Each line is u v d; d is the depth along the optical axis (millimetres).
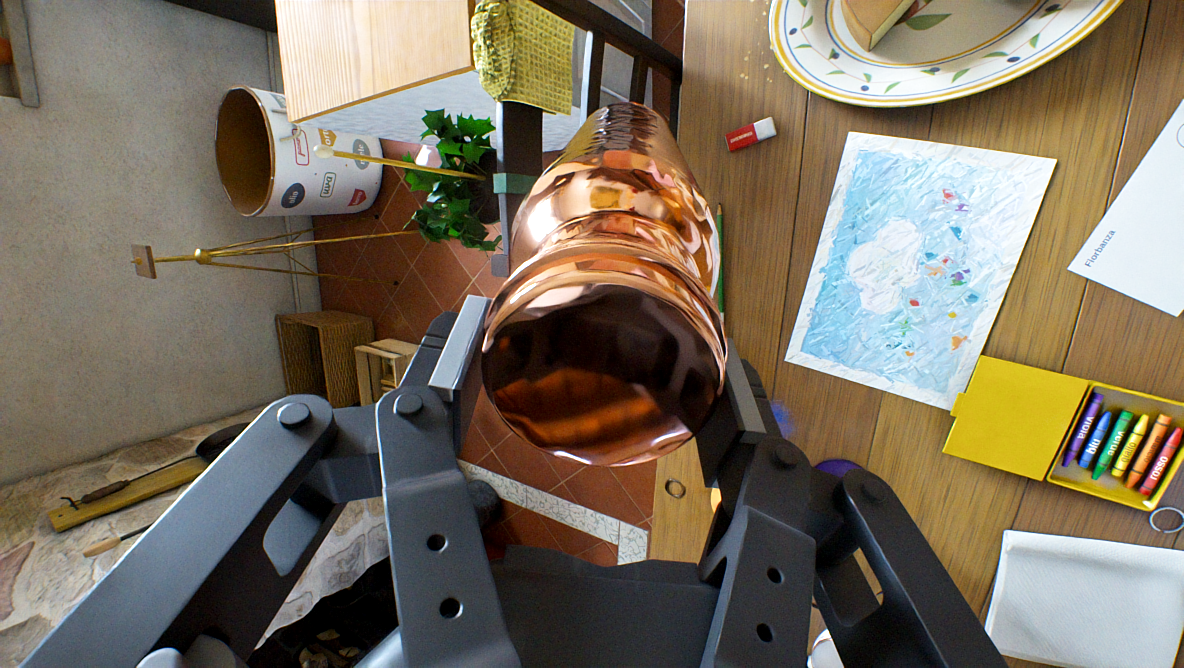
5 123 1387
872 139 503
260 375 2294
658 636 61
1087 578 477
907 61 464
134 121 1694
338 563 1703
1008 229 457
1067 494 476
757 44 541
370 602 2241
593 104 708
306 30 923
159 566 54
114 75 1613
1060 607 496
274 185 1642
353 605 2249
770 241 586
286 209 1788
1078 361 449
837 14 486
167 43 1736
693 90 591
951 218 482
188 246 1934
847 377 572
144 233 1787
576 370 97
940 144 471
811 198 550
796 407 614
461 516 63
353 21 845
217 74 1913
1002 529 517
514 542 2128
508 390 102
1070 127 414
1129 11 371
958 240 483
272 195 1669
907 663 70
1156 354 414
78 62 1517
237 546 59
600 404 102
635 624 62
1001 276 469
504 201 605
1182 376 407
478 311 112
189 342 1992
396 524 60
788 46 505
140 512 1425
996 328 482
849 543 90
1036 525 498
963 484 530
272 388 2358
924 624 68
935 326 512
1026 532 501
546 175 144
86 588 1117
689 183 141
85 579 1138
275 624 1507
